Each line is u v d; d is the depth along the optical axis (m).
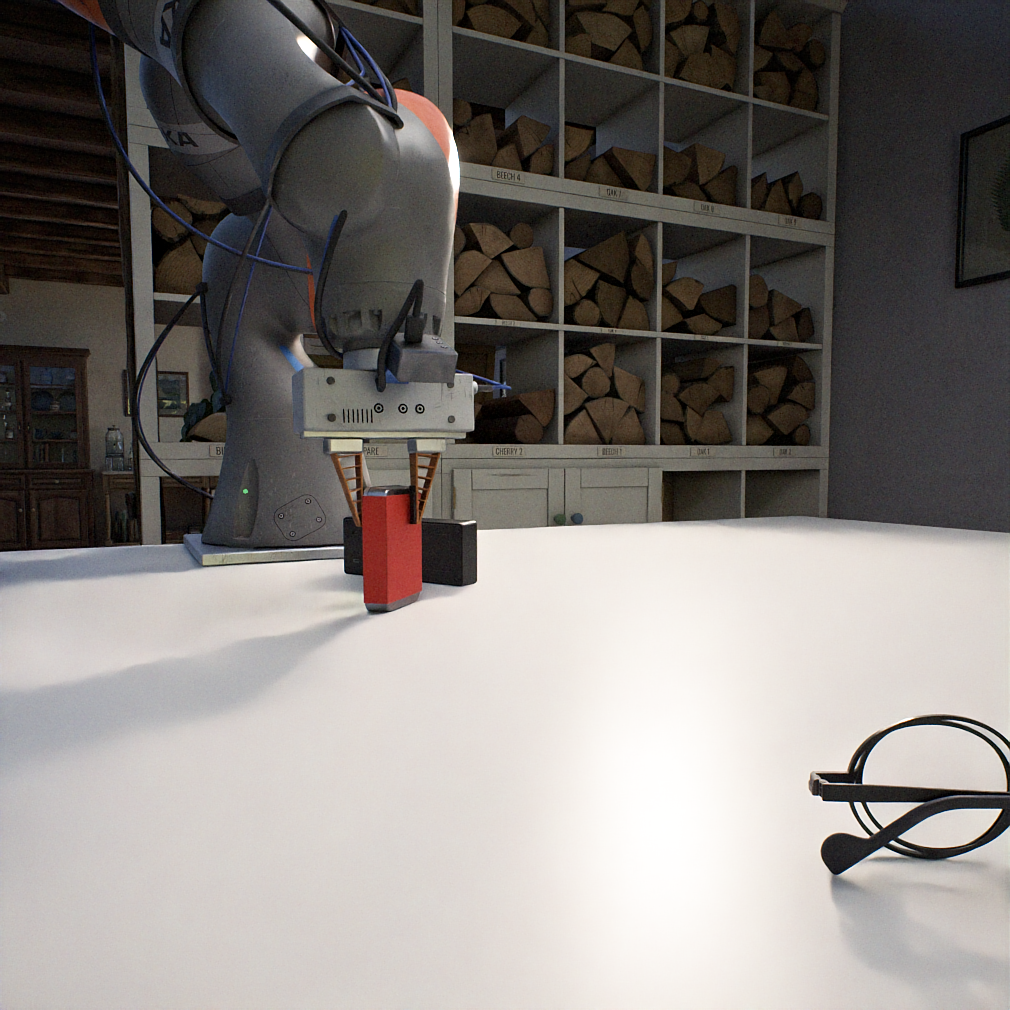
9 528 7.552
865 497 2.819
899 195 2.659
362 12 2.119
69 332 8.028
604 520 2.504
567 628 0.575
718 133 2.798
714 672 0.457
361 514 0.635
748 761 0.323
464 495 2.293
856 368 2.836
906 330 2.650
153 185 2.196
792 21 2.837
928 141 2.558
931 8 2.535
